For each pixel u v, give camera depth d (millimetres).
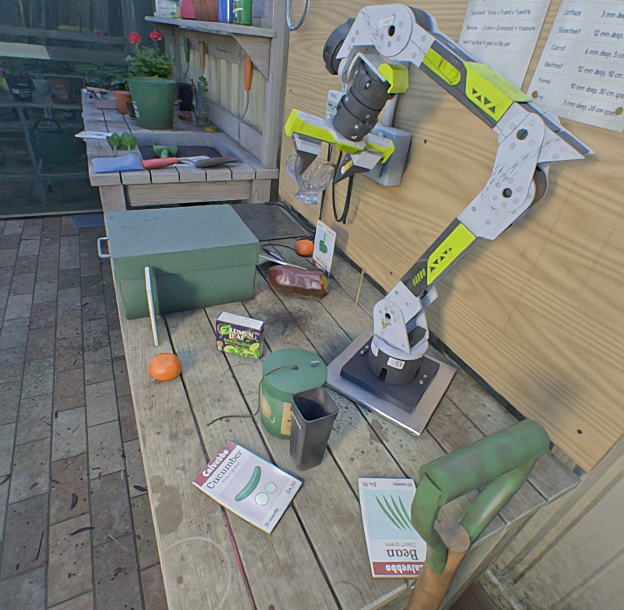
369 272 990
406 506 525
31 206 2760
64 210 2864
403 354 652
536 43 533
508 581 852
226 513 502
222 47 1667
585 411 558
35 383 1603
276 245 1143
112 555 1123
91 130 1609
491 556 743
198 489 518
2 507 1194
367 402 667
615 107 463
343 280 1019
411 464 588
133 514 1226
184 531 473
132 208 2370
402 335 640
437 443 635
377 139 642
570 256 542
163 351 727
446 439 633
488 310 683
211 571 441
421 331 675
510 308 642
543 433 343
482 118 447
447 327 779
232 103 1923
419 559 471
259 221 1261
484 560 732
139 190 1298
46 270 2295
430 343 840
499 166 452
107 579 1073
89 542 1143
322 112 1058
